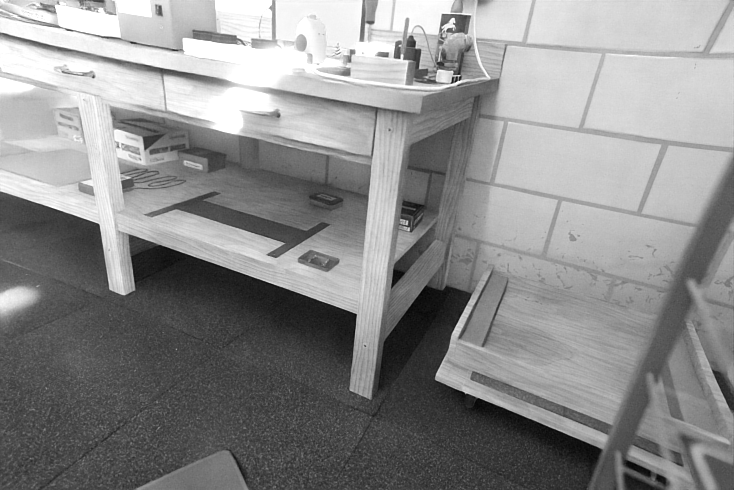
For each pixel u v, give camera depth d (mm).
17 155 1789
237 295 1595
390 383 1266
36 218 2008
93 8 1450
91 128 1323
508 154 1533
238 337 1386
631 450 1006
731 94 1253
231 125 1103
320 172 1884
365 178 1800
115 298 1517
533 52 1405
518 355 1230
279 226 1441
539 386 1102
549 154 1479
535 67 1416
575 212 1503
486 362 1143
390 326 1260
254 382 1222
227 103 1086
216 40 1047
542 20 1368
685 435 469
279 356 1324
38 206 2122
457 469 1040
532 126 1473
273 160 1969
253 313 1506
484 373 1157
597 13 1309
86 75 1231
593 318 1444
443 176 1655
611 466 622
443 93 947
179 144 1987
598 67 1349
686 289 512
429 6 1491
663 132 1333
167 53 1063
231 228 1397
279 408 1149
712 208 478
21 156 1784
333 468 1010
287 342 1385
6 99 2929
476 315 1297
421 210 1561
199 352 1311
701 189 1341
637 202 1418
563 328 1374
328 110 974
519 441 1132
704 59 1251
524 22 1391
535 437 1149
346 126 968
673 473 433
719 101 1265
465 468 1045
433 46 1506
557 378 1075
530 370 1098
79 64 1255
